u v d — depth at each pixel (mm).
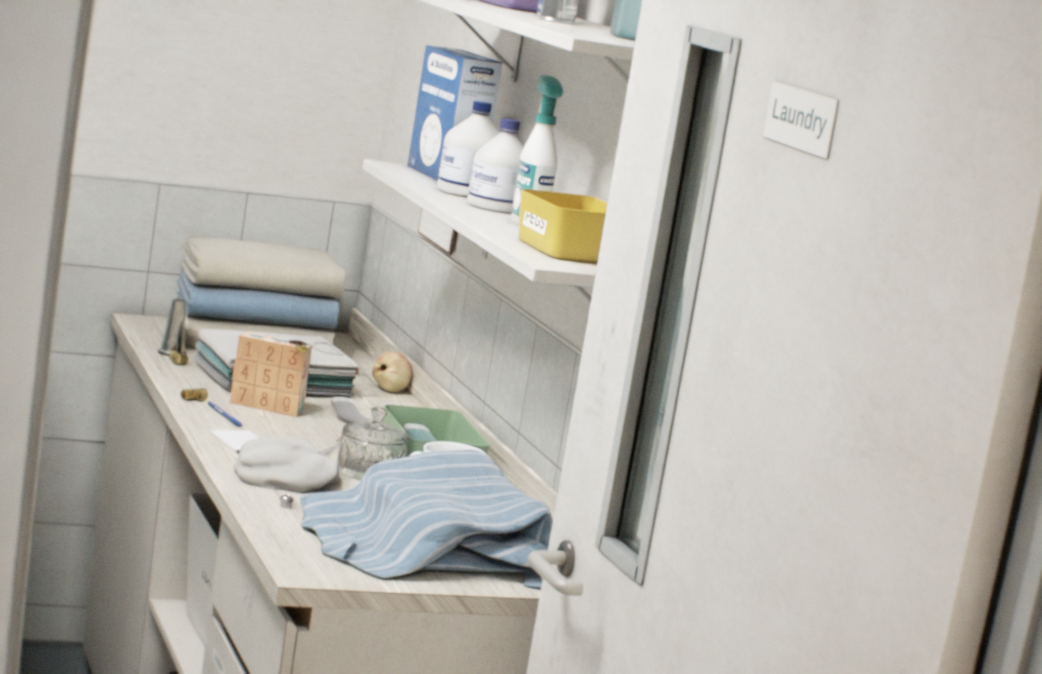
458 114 3726
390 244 4538
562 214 3118
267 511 3345
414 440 3665
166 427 3978
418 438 3779
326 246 4695
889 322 2236
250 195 4609
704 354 2630
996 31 2082
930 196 2178
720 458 2570
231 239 4544
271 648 3090
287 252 4505
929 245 2174
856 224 2313
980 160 2096
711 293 2624
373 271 4644
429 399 4168
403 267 4435
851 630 2258
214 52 4505
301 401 3966
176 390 4002
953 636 2093
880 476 2229
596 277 2951
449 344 4107
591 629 2879
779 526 2423
